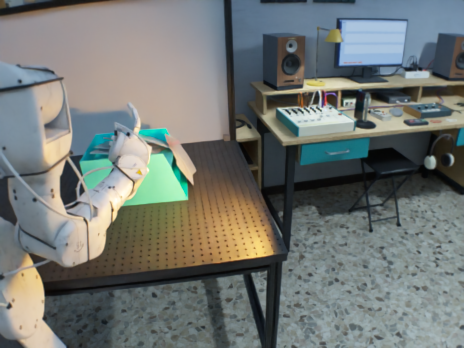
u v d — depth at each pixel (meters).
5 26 1.289
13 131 0.462
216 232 1.058
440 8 2.169
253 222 1.095
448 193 2.526
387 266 1.893
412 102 2.147
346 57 2.009
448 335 1.455
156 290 1.826
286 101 2.201
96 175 1.137
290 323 1.603
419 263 1.891
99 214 0.705
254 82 2.118
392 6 2.109
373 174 2.733
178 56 1.477
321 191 2.642
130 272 0.916
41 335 0.793
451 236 2.077
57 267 0.936
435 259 1.908
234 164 1.456
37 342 0.768
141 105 1.557
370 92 2.362
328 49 2.180
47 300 1.762
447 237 2.072
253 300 1.467
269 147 2.446
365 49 2.005
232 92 1.565
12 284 0.617
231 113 1.613
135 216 1.150
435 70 2.232
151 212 1.167
